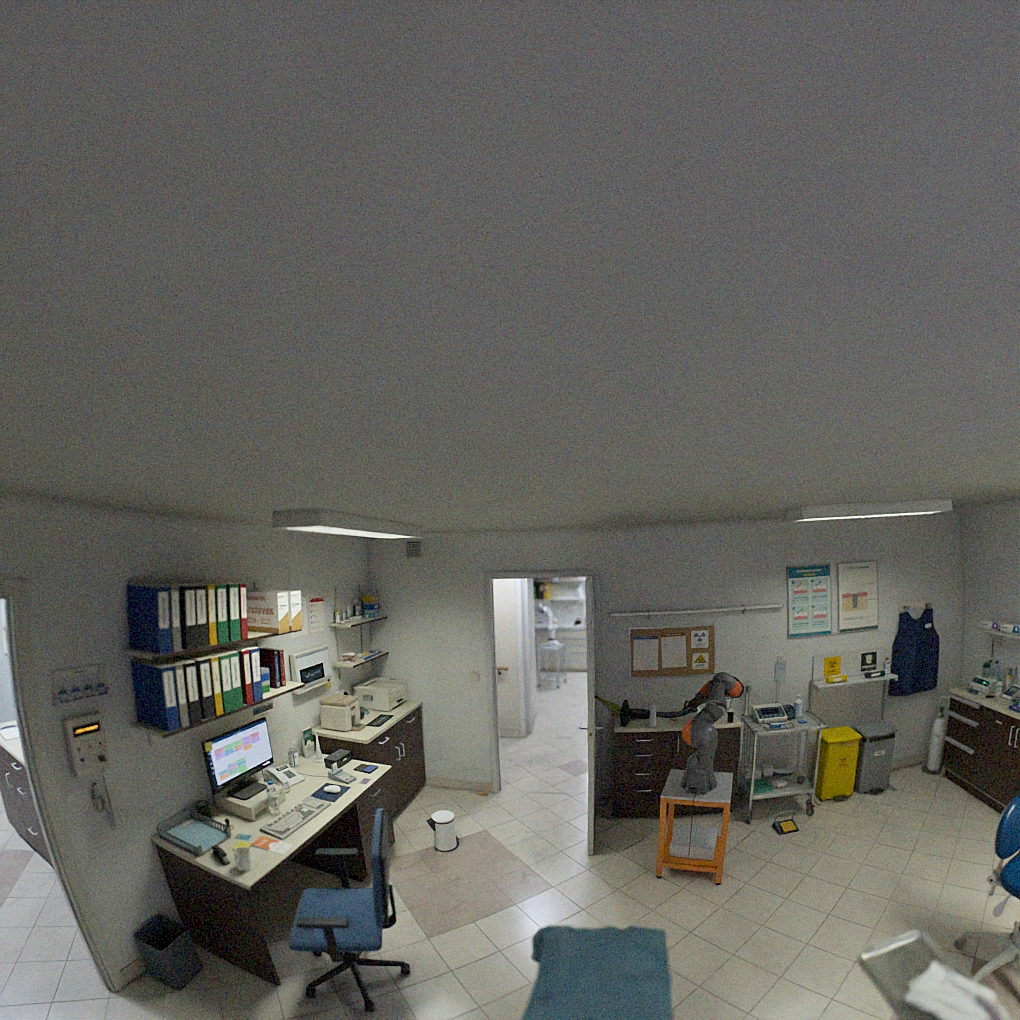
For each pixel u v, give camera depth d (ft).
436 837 9.363
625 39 0.509
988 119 0.436
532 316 1.521
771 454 3.775
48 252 0.724
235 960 4.614
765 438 3.219
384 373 1.946
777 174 0.790
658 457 3.893
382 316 1.456
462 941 6.225
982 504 9.331
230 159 0.680
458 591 13.227
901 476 4.954
